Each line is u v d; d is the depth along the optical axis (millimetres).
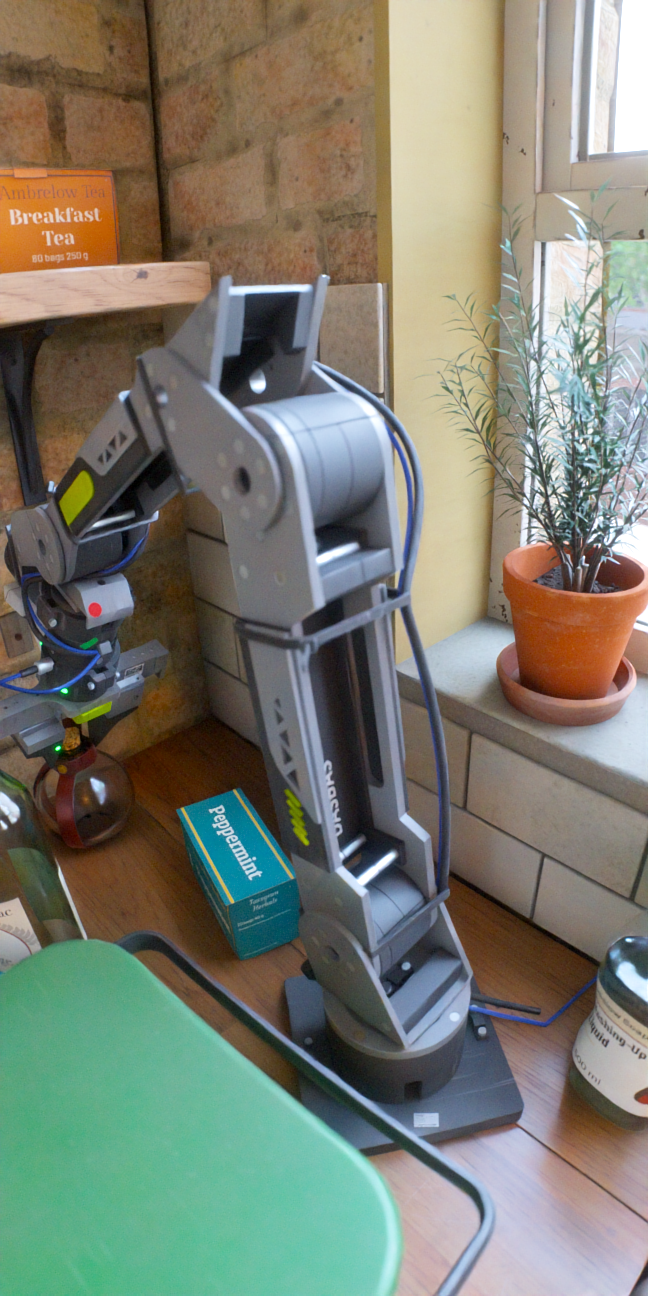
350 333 466
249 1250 185
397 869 395
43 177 412
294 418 265
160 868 613
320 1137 220
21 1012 262
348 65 395
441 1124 385
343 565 293
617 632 458
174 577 744
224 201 528
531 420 460
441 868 385
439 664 573
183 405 282
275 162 475
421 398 494
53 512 426
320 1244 187
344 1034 378
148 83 530
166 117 537
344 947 361
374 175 417
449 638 614
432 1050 374
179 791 713
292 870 516
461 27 397
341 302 461
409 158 408
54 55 467
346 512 298
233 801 590
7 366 534
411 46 375
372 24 371
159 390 297
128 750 775
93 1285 174
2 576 600
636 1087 358
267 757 342
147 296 447
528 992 488
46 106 479
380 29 363
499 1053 428
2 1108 223
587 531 454
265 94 453
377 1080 386
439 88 404
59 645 499
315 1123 226
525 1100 409
